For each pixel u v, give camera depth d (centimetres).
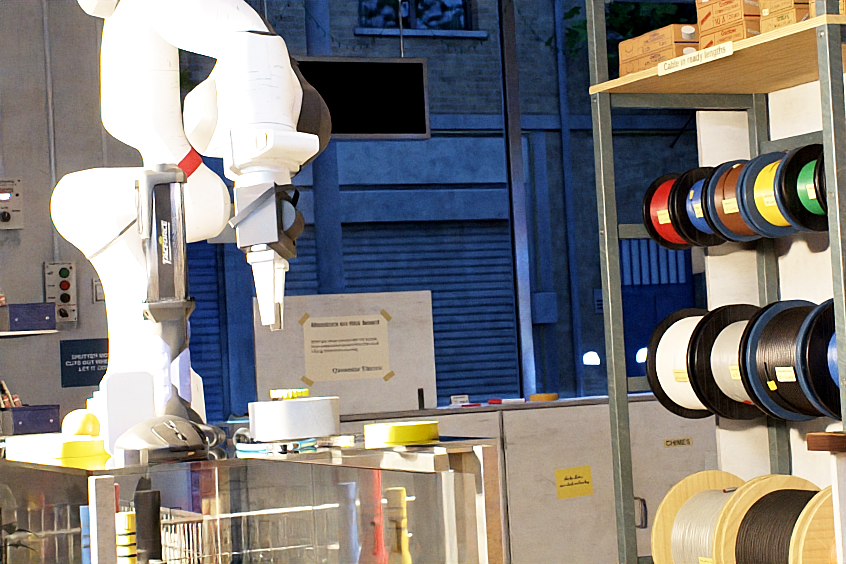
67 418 244.4
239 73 222.1
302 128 232.4
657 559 450.3
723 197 427.1
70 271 633.7
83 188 265.7
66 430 243.8
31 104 638.0
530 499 640.8
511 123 724.3
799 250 467.8
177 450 204.4
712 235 447.1
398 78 688.5
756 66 428.0
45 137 639.1
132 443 206.4
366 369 628.8
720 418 472.1
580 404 652.8
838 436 350.5
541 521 641.9
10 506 396.7
